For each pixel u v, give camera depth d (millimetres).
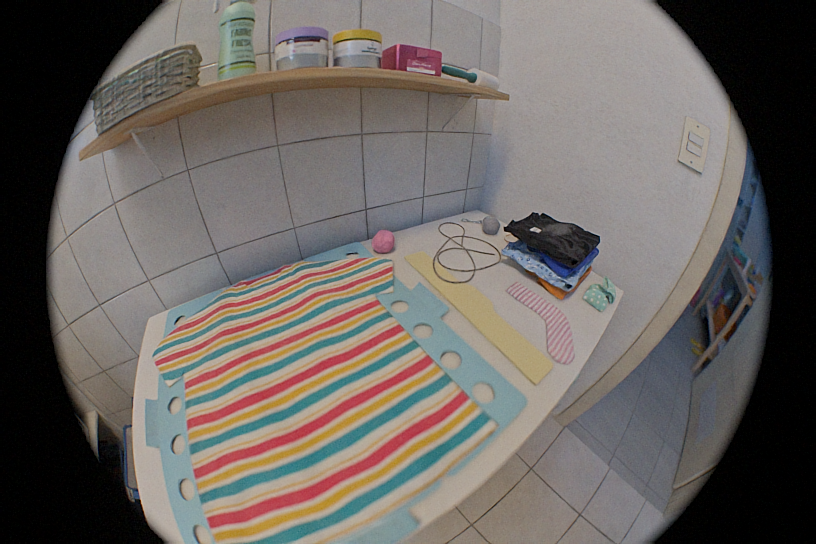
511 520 530
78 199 147
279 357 320
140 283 338
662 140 311
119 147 193
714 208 235
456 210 842
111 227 244
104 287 263
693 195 286
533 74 520
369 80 354
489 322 412
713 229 250
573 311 437
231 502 146
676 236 356
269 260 538
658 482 419
